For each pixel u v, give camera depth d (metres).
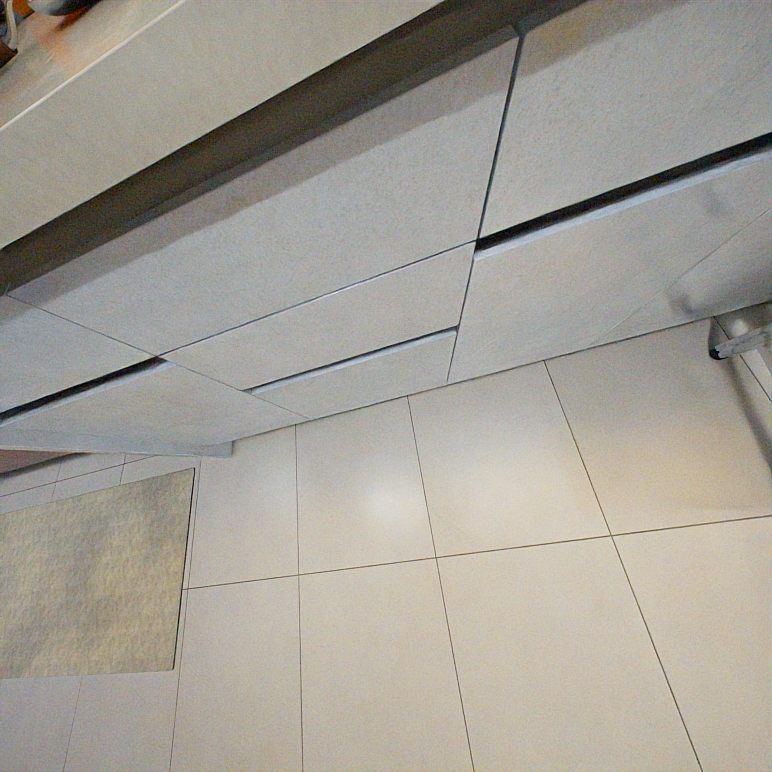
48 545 1.246
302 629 0.840
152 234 0.225
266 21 0.125
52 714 0.991
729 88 0.203
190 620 0.951
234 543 0.993
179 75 0.135
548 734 0.626
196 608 0.958
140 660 0.953
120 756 0.879
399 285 0.345
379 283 0.334
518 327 0.530
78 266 0.239
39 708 1.014
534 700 0.649
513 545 0.753
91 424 0.591
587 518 0.725
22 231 0.188
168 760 0.835
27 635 1.125
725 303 0.616
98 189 0.173
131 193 0.231
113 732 0.909
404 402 0.972
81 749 0.922
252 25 0.125
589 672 0.637
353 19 0.129
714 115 0.219
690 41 0.173
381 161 0.205
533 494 0.776
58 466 1.403
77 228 0.249
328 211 0.235
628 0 0.151
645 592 0.651
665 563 0.657
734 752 0.546
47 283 0.249
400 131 0.189
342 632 0.807
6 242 0.193
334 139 0.187
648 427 0.748
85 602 1.093
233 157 0.220
